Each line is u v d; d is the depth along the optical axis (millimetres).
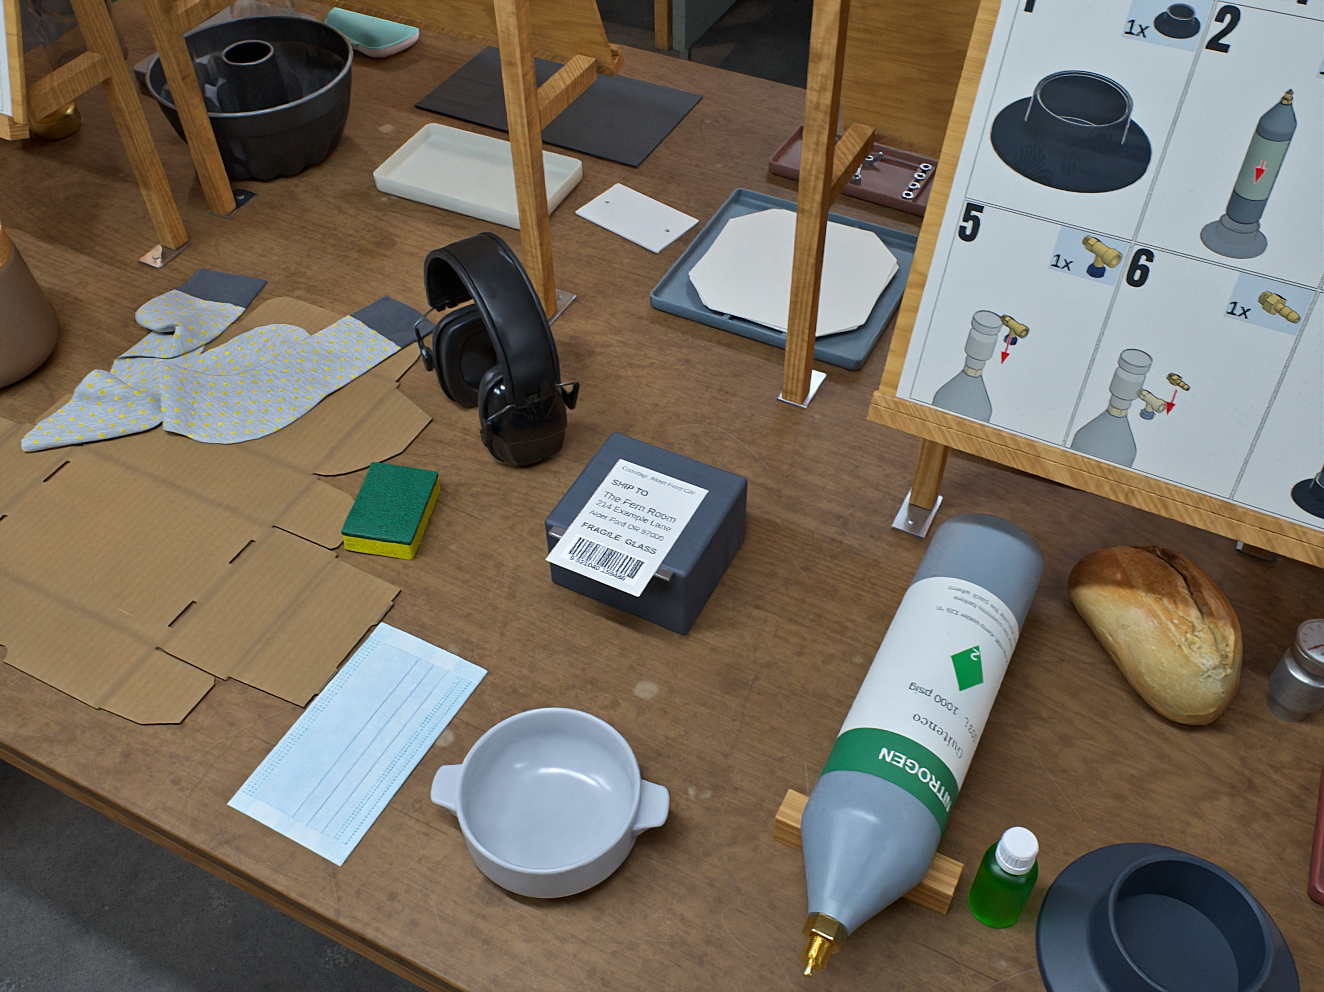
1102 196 707
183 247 1279
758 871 809
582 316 1201
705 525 915
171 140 1426
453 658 924
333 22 1565
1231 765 859
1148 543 997
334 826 831
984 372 773
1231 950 764
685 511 924
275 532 1011
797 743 874
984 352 768
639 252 1271
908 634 826
